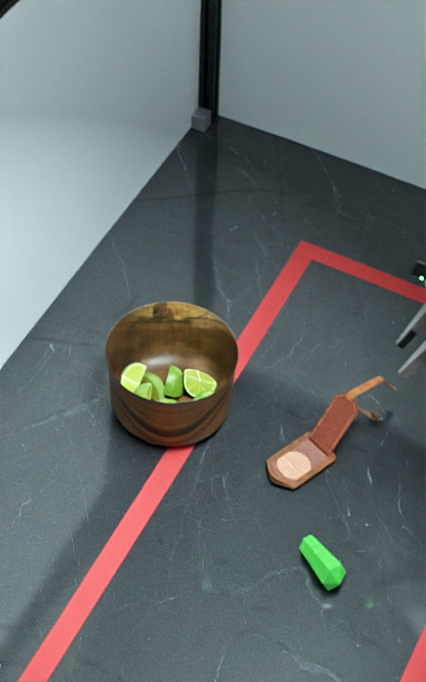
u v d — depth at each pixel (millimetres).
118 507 2142
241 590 2042
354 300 2391
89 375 2307
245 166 2617
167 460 2193
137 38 2369
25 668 1980
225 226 2516
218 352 2255
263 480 2162
